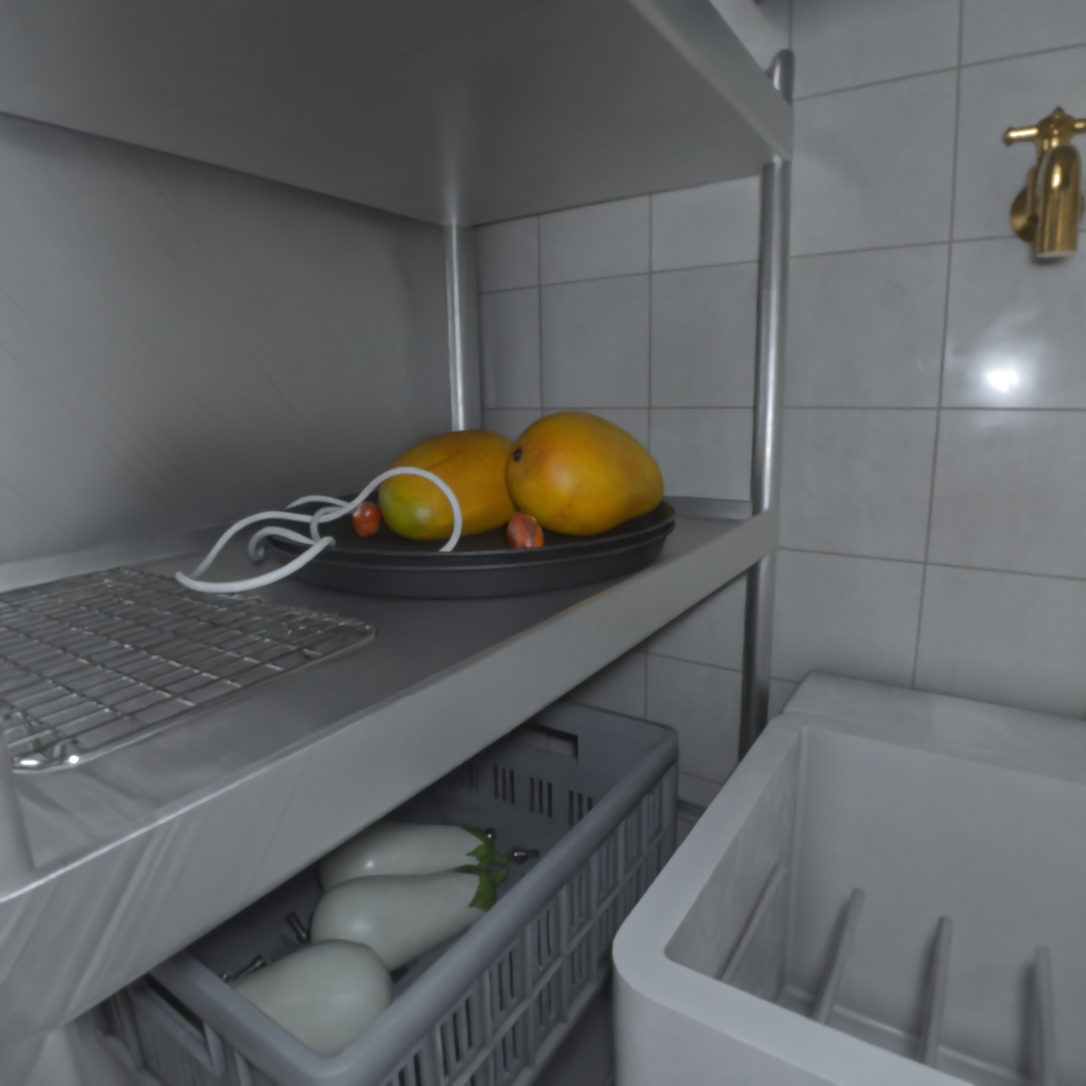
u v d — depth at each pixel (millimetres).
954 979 577
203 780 224
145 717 271
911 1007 602
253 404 639
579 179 616
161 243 551
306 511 606
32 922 142
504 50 378
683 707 839
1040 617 615
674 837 622
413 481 521
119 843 158
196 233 575
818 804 621
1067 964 525
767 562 639
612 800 504
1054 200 406
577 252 808
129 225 529
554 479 501
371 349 753
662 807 602
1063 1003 530
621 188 645
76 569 491
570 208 803
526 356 873
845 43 616
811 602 731
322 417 707
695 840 457
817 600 727
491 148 534
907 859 584
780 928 627
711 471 767
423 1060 352
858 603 704
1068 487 586
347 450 739
